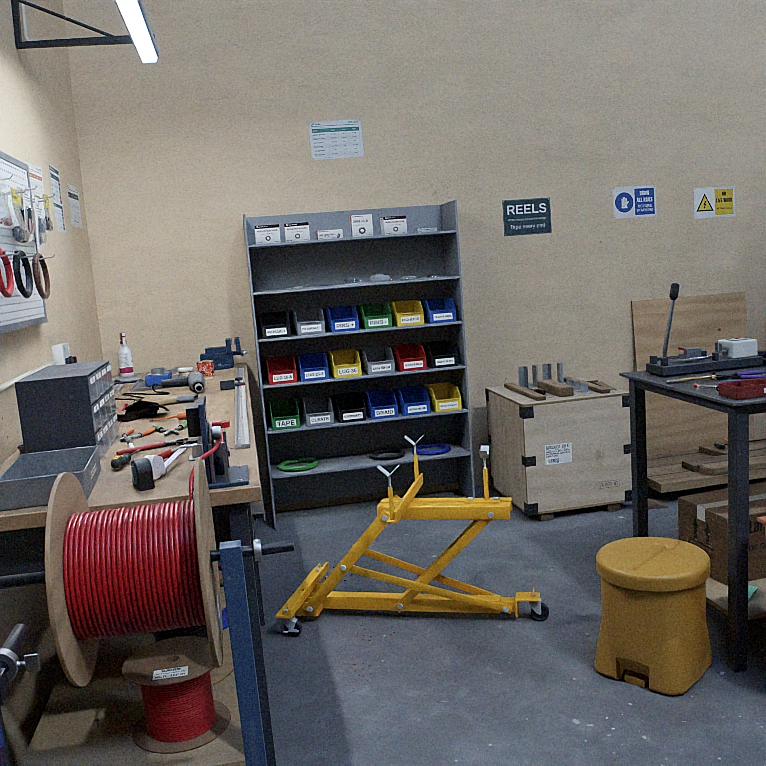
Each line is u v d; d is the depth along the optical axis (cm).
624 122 472.7
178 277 438.3
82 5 410.6
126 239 430.6
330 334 424.5
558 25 457.8
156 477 196.9
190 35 422.5
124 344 419.1
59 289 344.8
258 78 431.8
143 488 188.6
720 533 277.0
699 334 496.6
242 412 278.0
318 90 438.4
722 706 234.0
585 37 461.6
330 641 298.0
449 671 269.2
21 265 274.9
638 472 307.2
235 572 148.3
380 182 451.4
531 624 298.9
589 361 488.8
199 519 135.8
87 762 200.9
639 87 471.6
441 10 444.6
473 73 452.6
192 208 434.7
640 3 464.8
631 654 246.7
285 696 261.0
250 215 440.8
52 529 133.7
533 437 404.9
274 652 292.4
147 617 141.0
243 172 437.1
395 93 446.2
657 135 477.6
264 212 442.0
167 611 141.2
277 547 153.5
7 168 267.6
